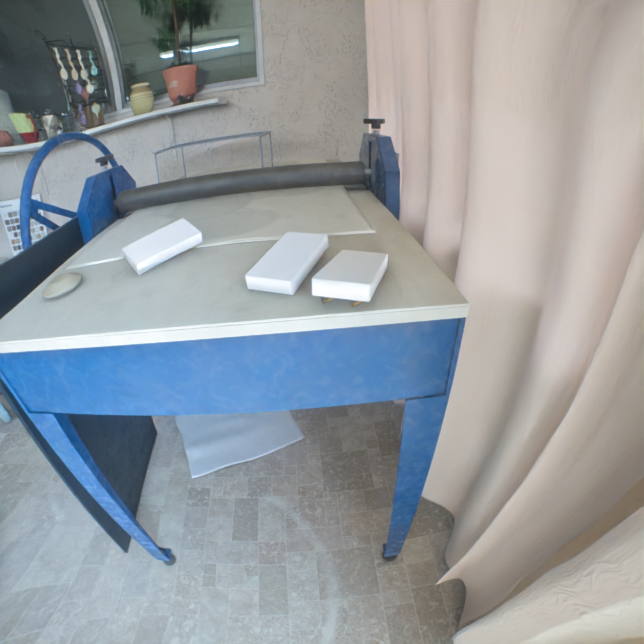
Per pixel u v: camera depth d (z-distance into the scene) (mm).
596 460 378
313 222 686
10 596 784
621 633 292
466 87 610
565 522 399
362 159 1006
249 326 400
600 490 342
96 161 812
